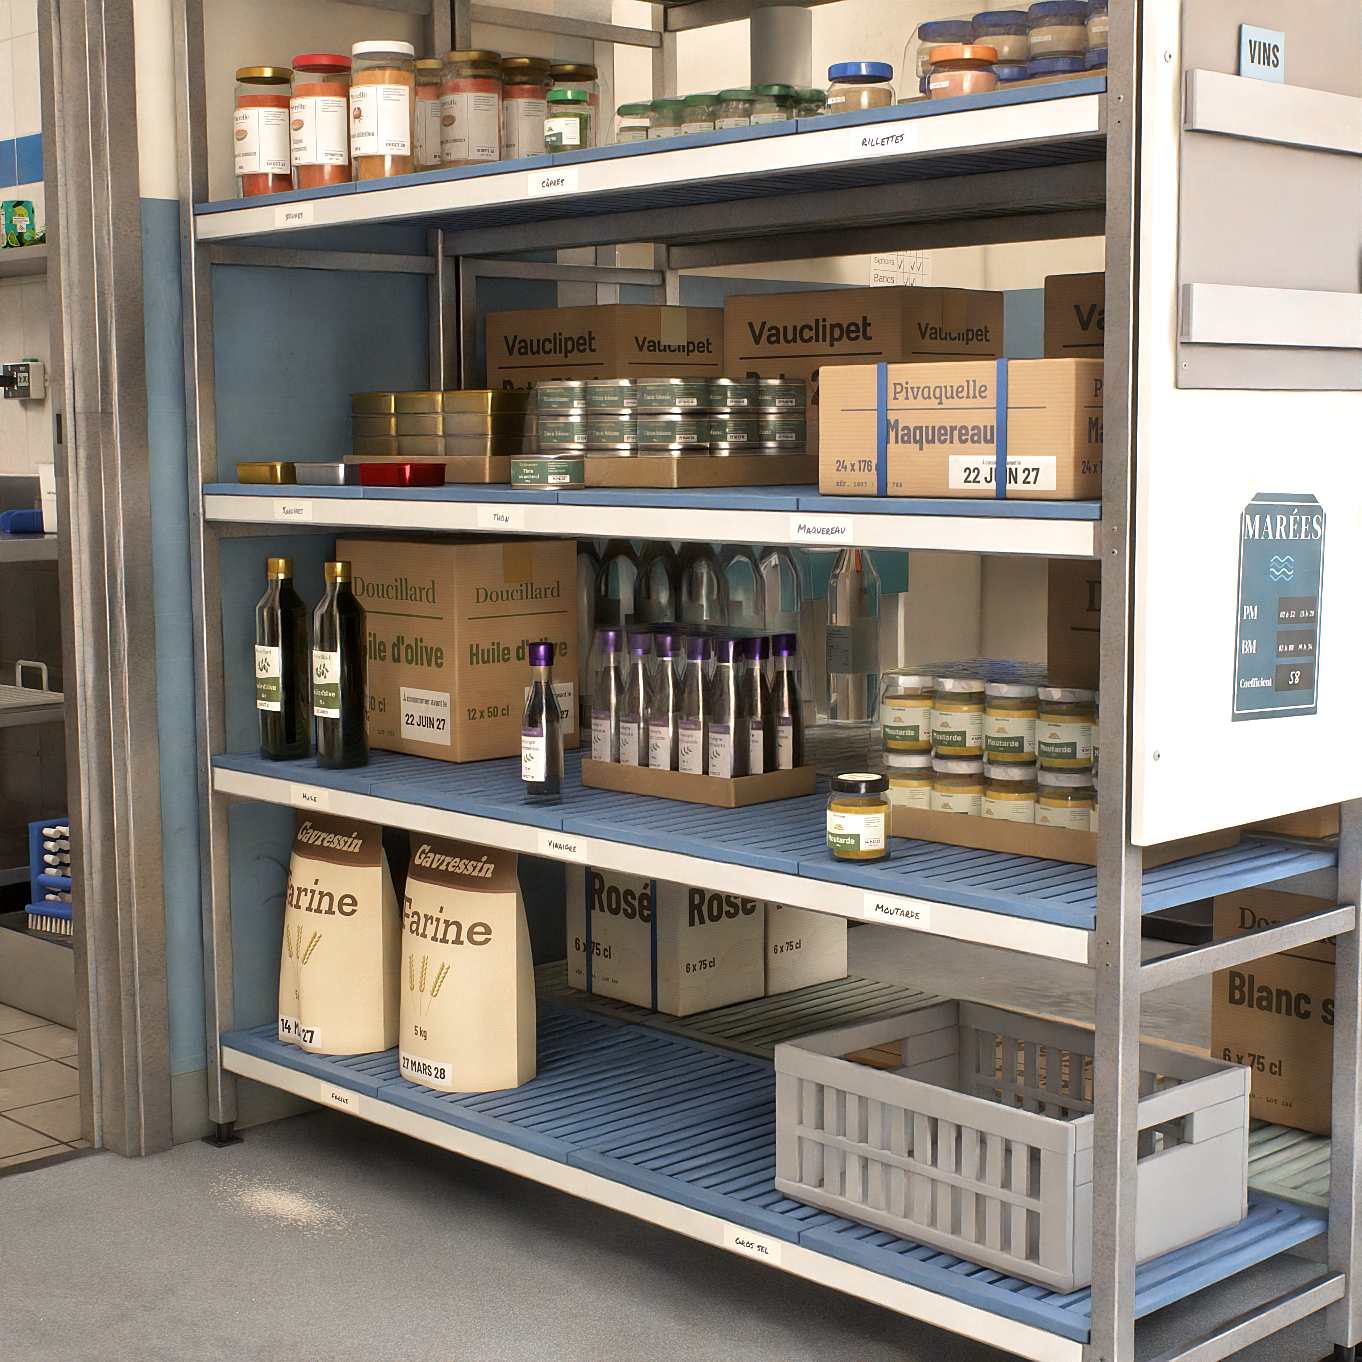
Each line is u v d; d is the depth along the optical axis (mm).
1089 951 2064
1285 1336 2482
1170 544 1995
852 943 4388
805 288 4923
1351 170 2142
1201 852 2334
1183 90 1948
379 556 3111
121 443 3023
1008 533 2088
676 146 2357
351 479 2905
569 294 3553
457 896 2877
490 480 2931
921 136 2122
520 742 3082
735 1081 2911
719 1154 2619
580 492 2514
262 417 3184
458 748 3014
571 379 3216
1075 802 2309
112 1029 3123
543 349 3257
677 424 2629
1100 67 2220
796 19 3276
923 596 5255
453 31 3311
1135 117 1950
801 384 2760
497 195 2573
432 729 3052
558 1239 2800
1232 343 2015
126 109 2989
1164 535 1987
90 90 2960
